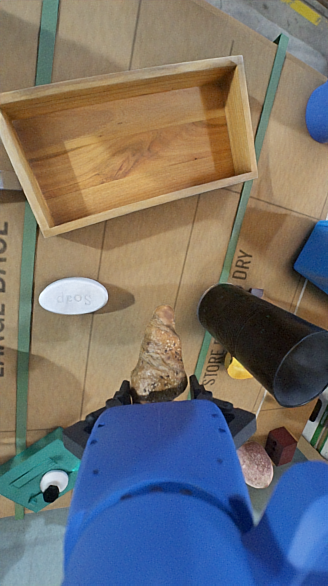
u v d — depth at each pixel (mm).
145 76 245
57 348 359
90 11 253
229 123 322
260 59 323
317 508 67
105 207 312
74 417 405
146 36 276
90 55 266
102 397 410
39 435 395
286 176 391
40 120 262
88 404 405
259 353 255
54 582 403
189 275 391
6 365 343
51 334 350
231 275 416
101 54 268
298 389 279
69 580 66
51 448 378
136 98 284
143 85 261
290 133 371
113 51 271
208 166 337
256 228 403
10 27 237
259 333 266
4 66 246
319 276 390
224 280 411
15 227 295
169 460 115
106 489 101
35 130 263
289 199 407
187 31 287
